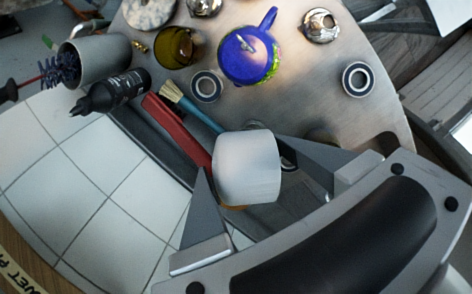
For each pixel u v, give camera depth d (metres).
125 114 0.435
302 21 0.255
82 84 0.281
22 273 0.067
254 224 0.561
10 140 0.202
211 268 0.055
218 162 0.122
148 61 0.377
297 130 0.385
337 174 0.078
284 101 0.359
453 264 0.219
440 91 0.549
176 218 0.403
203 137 0.456
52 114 0.294
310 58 0.299
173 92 0.376
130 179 0.373
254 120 0.392
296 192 0.630
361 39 0.247
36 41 0.306
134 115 0.455
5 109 0.207
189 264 0.066
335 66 0.292
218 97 0.372
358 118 0.330
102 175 0.330
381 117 0.311
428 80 0.659
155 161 0.445
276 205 0.522
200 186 0.114
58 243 0.209
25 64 0.267
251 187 0.119
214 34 0.317
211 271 0.054
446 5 0.127
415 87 0.744
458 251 0.226
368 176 0.060
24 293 0.059
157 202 0.392
